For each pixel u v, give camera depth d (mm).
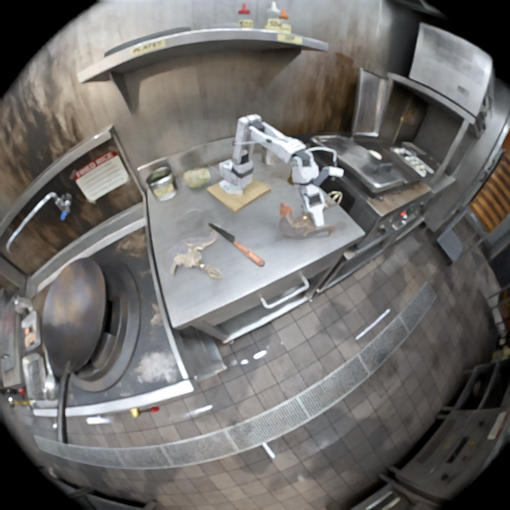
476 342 890
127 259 506
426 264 1388
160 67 285
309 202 372
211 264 446
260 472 604
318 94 594
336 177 618
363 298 1226
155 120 437
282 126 694
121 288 425
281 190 598
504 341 551
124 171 503
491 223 716
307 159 326
